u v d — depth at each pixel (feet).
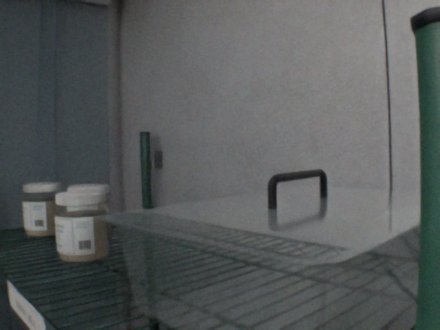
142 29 3.694
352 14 2.170
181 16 3.263
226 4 2.880
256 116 2.703
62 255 1.869
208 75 3.037
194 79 3.156
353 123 2.194
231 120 2.873
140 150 3.421
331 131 2.296
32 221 2.371
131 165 3.877
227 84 2.893
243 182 2.805
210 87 3.024
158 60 3.508
